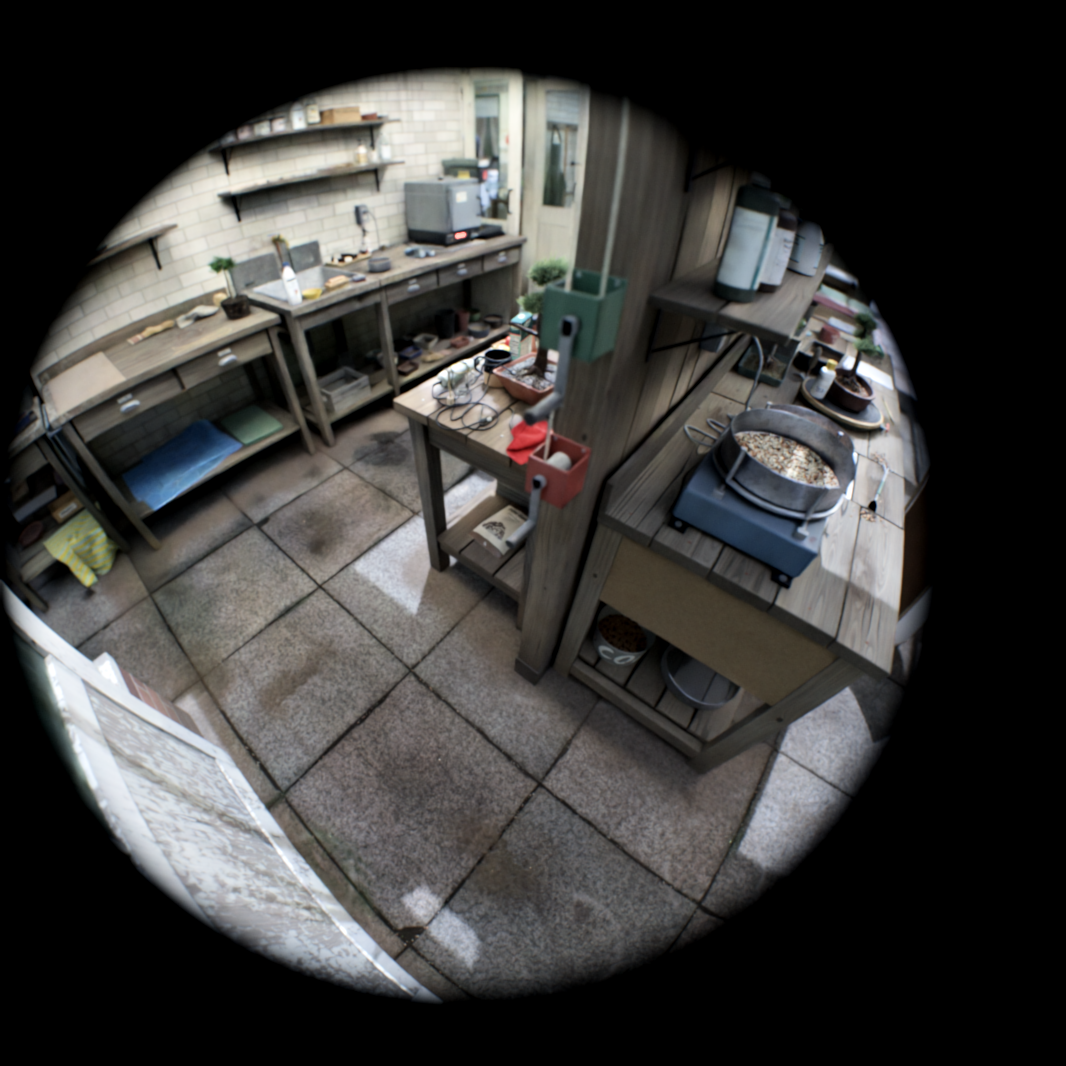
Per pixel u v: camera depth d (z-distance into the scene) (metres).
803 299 0.622
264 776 1.306
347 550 1.981
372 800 1.261
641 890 1.059
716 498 0.788
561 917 1.028
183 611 1.759
